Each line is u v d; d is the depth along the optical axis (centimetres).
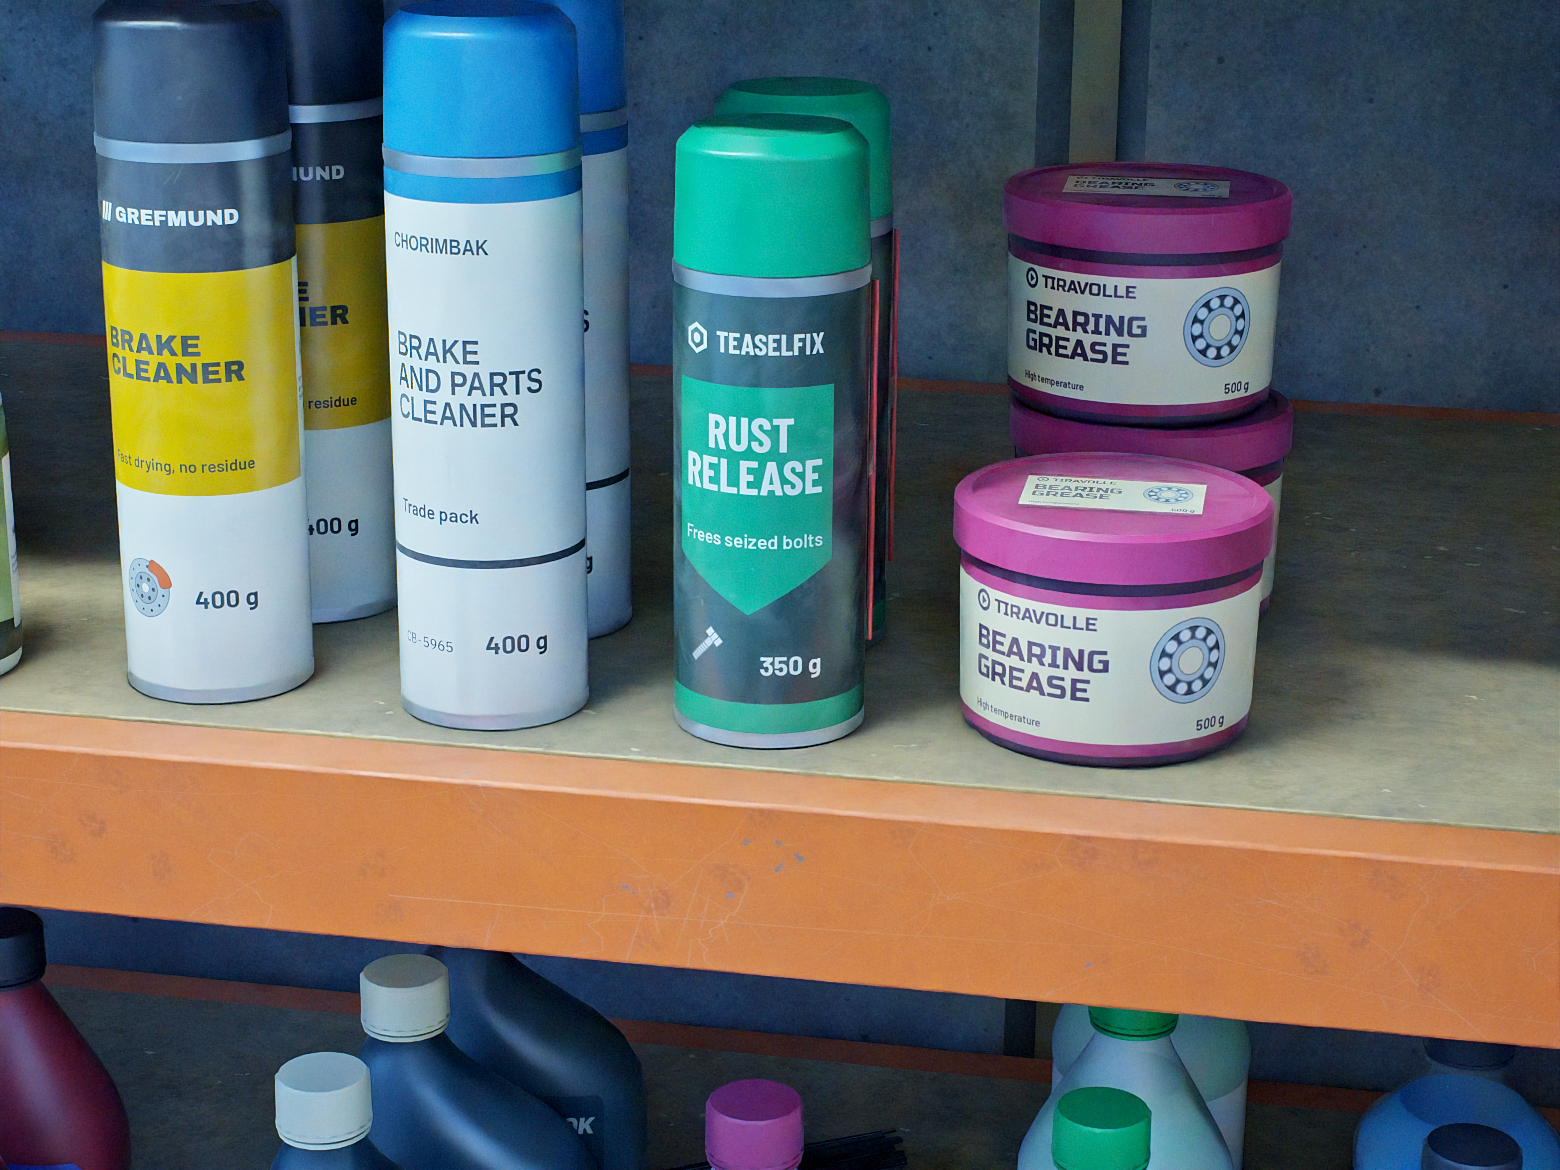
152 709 99.9
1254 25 143.2
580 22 100.6
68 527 121.0
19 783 97.4
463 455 95.1
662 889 93.9
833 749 96.8
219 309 96.3
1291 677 104.1
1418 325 146.0
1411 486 128.9
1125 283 103.7
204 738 97.5
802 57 148.0
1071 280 104.6
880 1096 153.8
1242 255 104.3
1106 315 104.3
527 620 97.2
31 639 107.0
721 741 96.9
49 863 98.1
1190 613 93.7
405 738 97.5
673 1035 160.7
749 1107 104.1
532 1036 123.5
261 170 96.0
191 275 95.8
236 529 98.7
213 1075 155.4
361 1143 108.0
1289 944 90.2
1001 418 140.0
